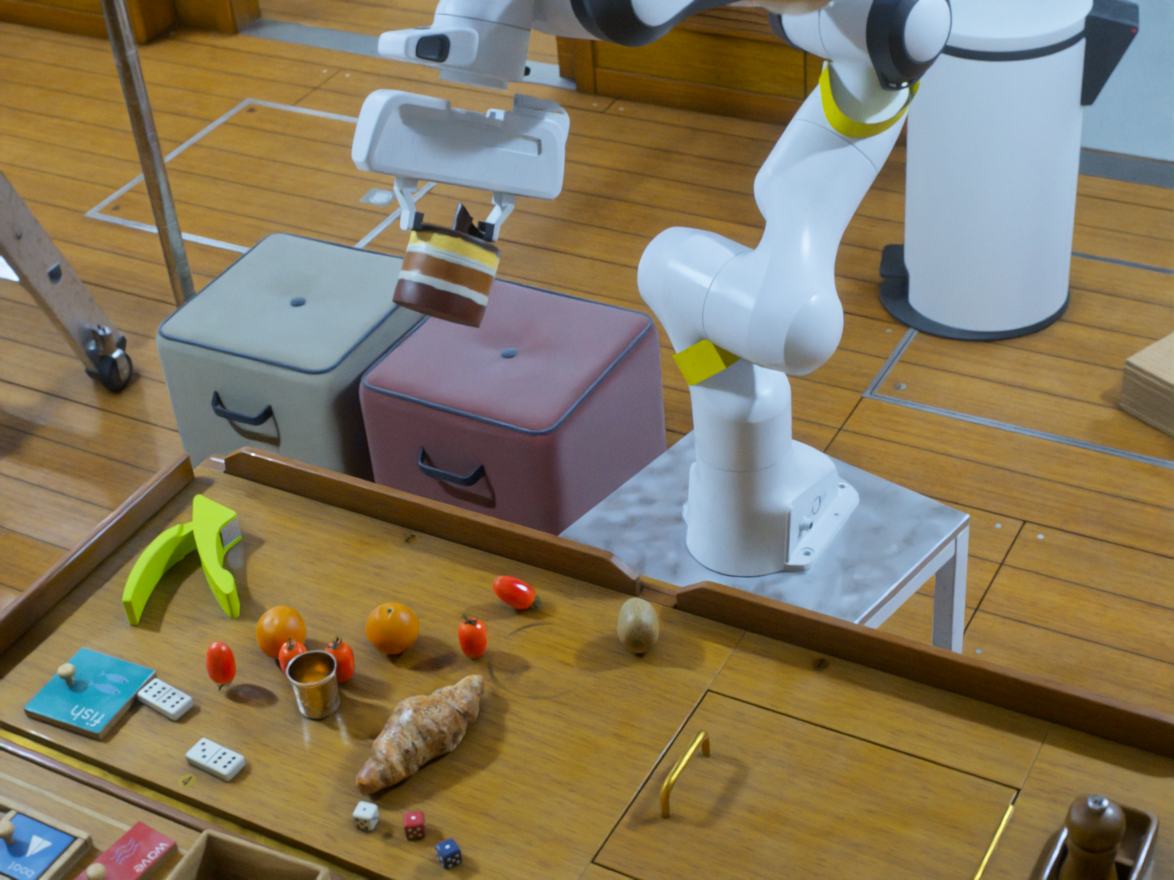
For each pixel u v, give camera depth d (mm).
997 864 1533
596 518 2258
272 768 1699
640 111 4285
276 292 3030
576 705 1727
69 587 1924
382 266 3044
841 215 1973
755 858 1562
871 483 2262
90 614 1898
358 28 4815
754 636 1780
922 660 1695
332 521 1985
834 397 3313
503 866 1580
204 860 1581
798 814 1596
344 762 1696
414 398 2743
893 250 3556
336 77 4587
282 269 3069
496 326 2876
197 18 4901
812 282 1921
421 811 1616
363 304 2960
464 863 1587
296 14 4927
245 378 2903
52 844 1626
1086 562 2899
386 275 3020
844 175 1962
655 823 1603
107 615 1895
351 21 4855
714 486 2104
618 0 1614
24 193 4243
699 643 1779
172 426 3435
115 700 1775
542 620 1827
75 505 3266
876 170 1994
